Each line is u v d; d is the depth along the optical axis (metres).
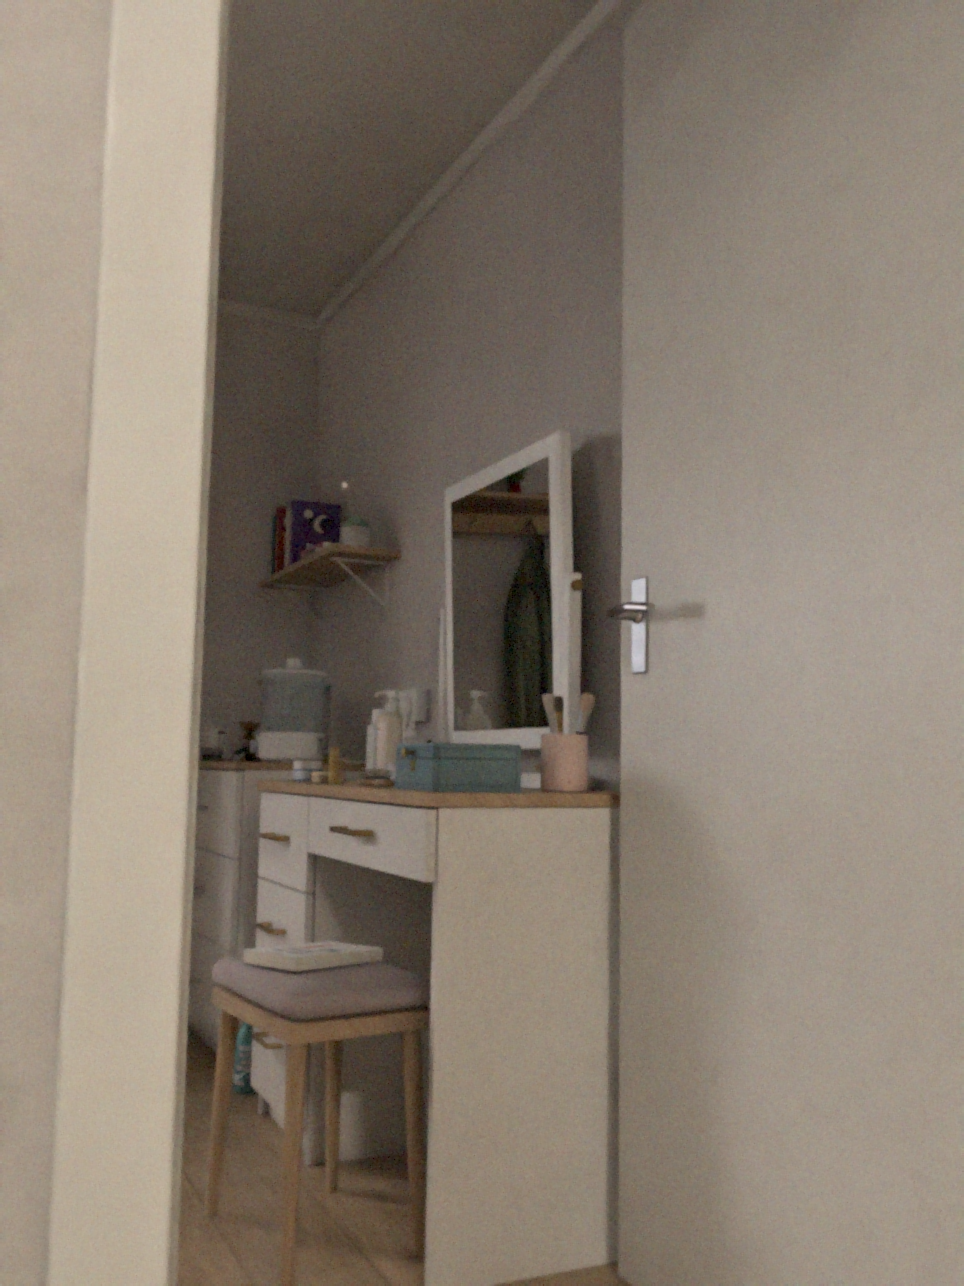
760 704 1.547
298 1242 1.916
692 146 1.778
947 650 1.252
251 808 2.955
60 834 0.553
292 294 3.822
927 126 1.323
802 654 1.473
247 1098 2.728
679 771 1.715
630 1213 1.771
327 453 3.862
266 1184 2.176
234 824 2.936
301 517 3.561
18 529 0.556
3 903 0.540
